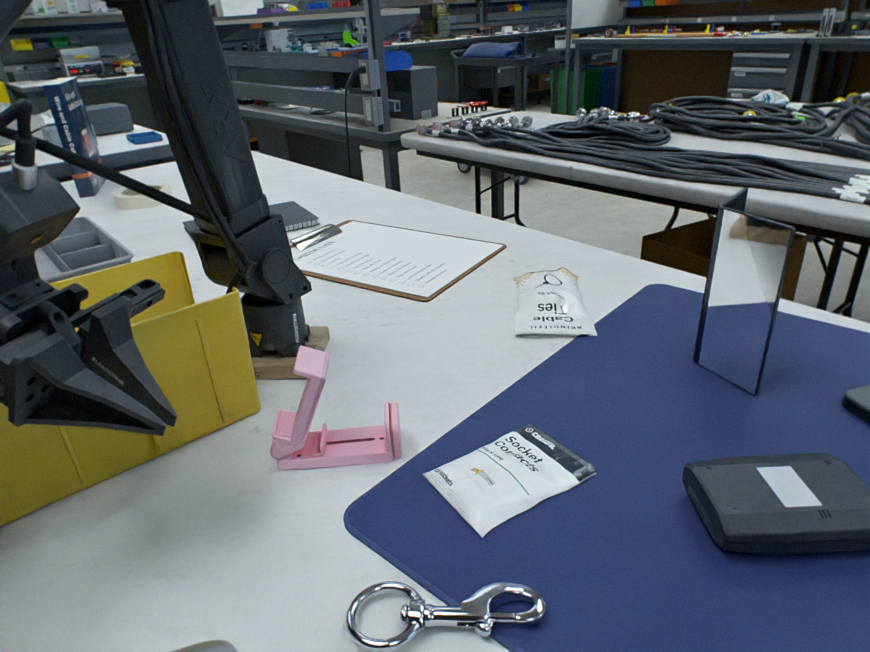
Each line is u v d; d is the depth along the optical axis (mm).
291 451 487
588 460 484
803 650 336
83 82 4549
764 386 562
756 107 2371
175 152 519
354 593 388
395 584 381
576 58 5472
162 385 500
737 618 355
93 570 416
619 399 556
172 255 615
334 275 854
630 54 5841
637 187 1725
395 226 1051
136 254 993
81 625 378
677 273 810
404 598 383
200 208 543
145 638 367
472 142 2288
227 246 519
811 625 349
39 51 4913
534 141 2120
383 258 904
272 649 357
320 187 1319
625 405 547
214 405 538
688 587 376
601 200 4083
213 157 504
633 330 670
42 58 4940
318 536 432
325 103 2851
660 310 710
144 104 5527
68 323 364
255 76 6087
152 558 422
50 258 976
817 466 422
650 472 468
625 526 422
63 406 374
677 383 574
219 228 503
